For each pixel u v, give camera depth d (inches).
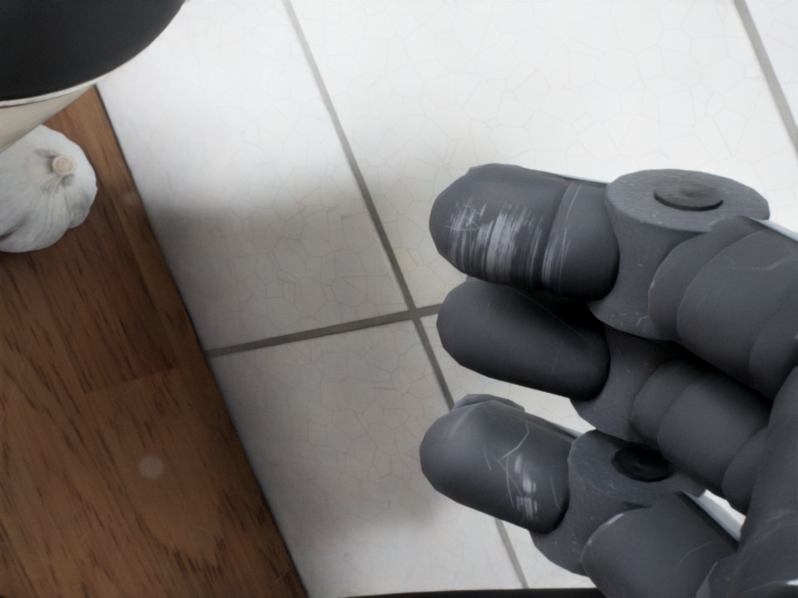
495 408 6.53
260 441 21.42
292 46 18.39
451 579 19.52
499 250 5.47
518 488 6.31
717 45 14.31
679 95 14.81
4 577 18.72
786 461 4.06
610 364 6.01
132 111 21.04
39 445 19.51
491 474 6.34
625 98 15.27
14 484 19.14
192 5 19.44
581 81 15.58
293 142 18.93
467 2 16.28
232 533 21.18
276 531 21.69
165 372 21.08
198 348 21.54
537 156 16.31
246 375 21.14
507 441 6.36
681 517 6.04
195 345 21.52
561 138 16.01
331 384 19.92
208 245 20.80
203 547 20.81
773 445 4.24
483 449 6.35
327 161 18.61
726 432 5.55
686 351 5.80
